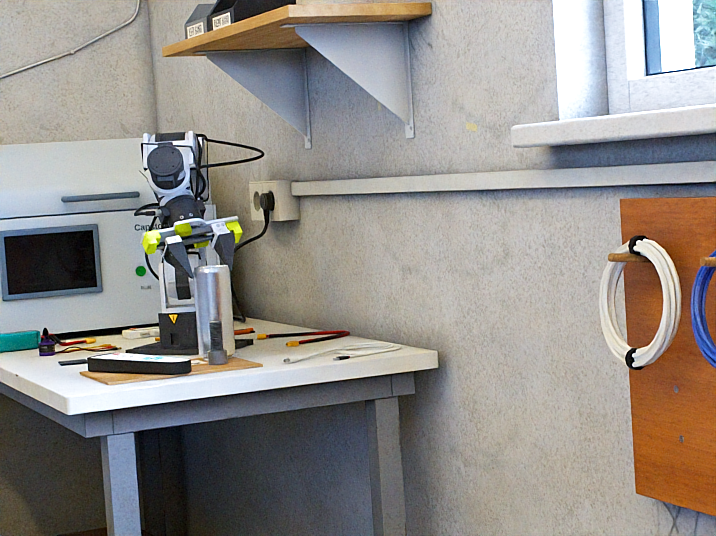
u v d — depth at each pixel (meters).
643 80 1.959
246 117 3.076
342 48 2.354
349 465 2.751
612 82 2.023
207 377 2.210
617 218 1.907
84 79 3.557
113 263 2.925
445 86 2.291
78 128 3.555
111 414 2.163
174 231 2.407
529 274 2.114
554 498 2.106
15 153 3.041
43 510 3.552
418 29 2.355
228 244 2.407
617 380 1.939
